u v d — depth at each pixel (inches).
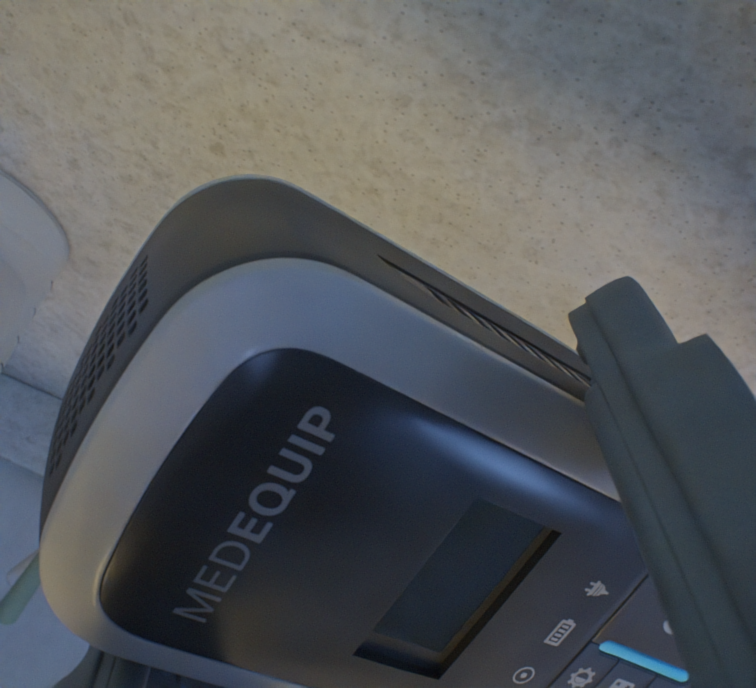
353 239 4.70
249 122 11.33
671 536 2.87
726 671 2.34
